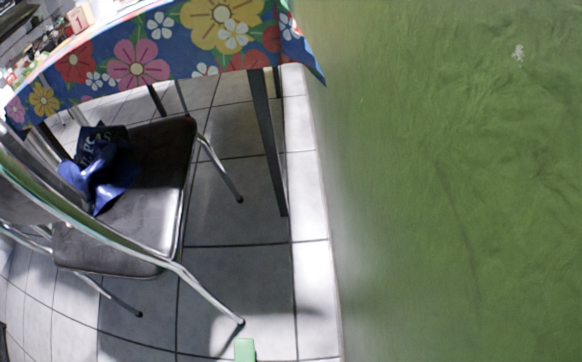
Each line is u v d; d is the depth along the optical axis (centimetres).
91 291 72.7
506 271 6.6
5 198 13.7
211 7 28.7
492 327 6.6
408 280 17.5
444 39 9.4
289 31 30.7
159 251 36.1
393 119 19.0
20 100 30.6
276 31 33.1
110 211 41.1
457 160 10.7
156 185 43.9
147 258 29.8
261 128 54.8
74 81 32.8
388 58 17.5
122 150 48.0
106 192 40.6
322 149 79.4
